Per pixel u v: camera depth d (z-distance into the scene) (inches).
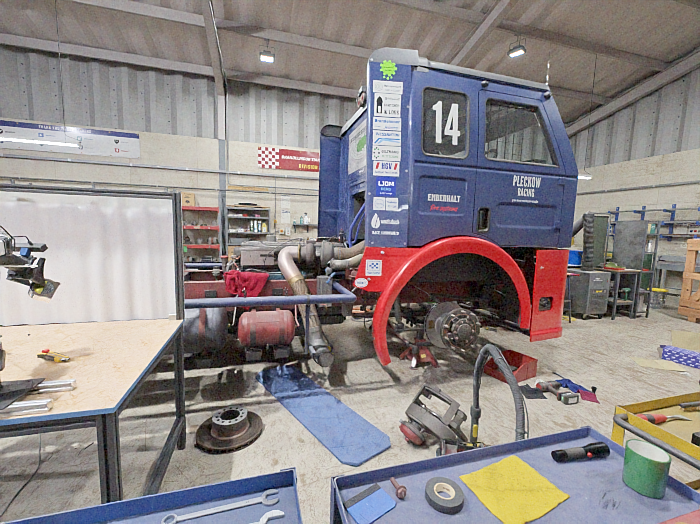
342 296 97.25
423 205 103.05
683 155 258.50
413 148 99.62
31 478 69.25
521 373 121.11
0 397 38.64
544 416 98.93
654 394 114.86
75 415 38.72
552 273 118.85
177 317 76.38
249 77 258.81
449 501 27.46
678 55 259.36
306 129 287.71
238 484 26.89
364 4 204.51
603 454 34.11
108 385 45.03
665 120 271.35
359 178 143.92
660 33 237.13
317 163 288.51
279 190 282.50
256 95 270.56
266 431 87.77
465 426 92.66
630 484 30.31
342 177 173.88
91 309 73.58
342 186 173.95
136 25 212.46
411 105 99.03
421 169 101.10
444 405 103.53
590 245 216.02
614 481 31.21
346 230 165.09
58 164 235.65
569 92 295.86
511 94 109.79
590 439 37.55
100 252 72.22
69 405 39.87
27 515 60.78
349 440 83.94
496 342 164.70
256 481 27.31
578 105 322.78
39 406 37.97
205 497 26.22
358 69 262.49
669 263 257.52
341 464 76.30
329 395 106.39
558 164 116.29
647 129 286.07
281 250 121.56
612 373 131.46
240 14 208.75
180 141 256.36
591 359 145.72
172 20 202.27
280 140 281.16
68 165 237.42
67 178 238.15
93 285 72.84
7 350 56.00
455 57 241.49
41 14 202.09
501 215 112.16
